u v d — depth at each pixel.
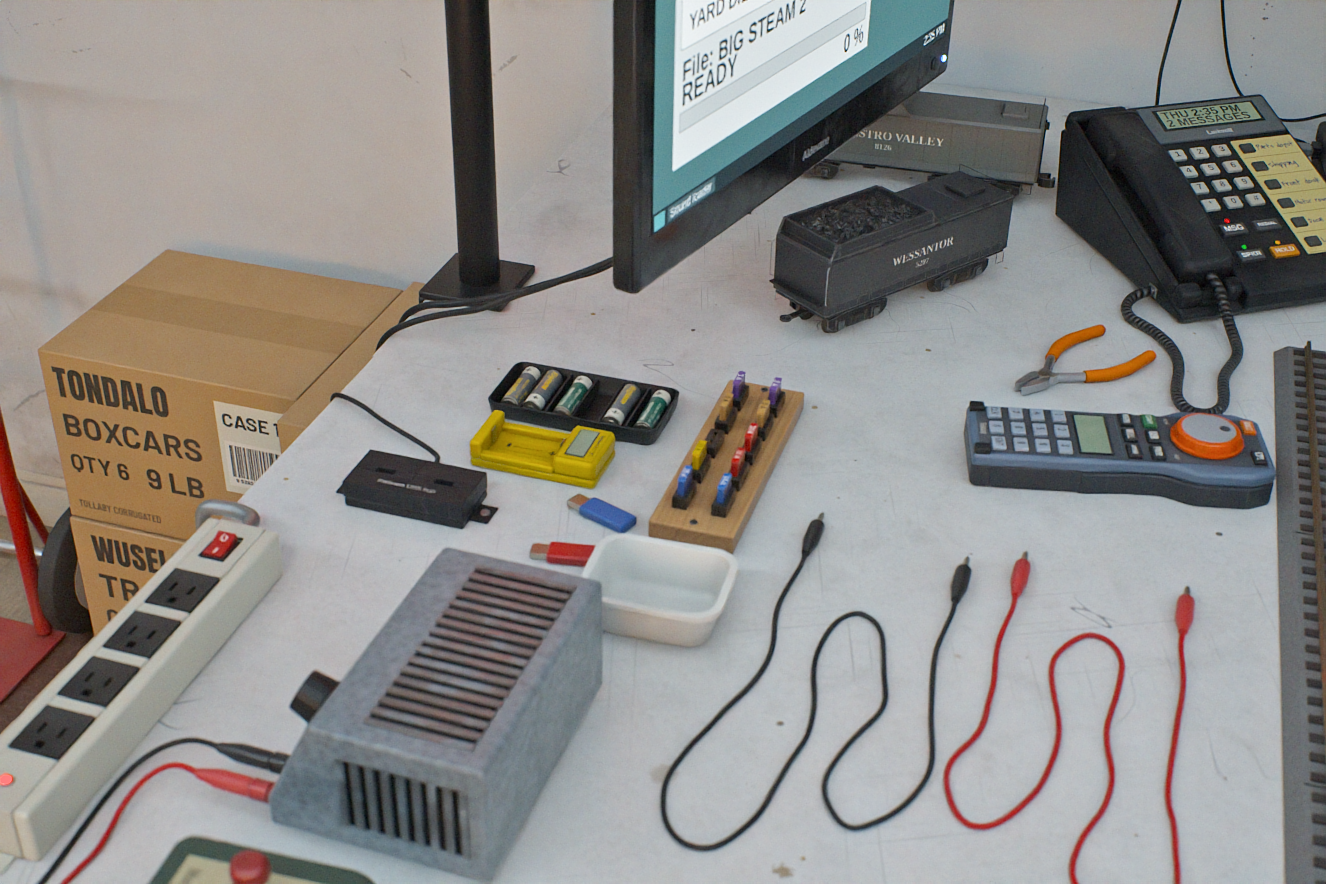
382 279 2.270
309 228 2.264
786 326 1.415
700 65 1.116
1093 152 1.511
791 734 0.999
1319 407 1.299
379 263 2.258
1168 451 1.208
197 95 2.210
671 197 1.136
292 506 1.187
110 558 2.193
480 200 1.406
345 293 2.180
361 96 2.134
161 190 2.309
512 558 1.140
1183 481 1.197
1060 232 1.573
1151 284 1.448
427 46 2.068
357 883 0.784
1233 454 1.201
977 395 1.326
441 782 0.860
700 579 1.099
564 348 1.379
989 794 0.960
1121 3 1.785
